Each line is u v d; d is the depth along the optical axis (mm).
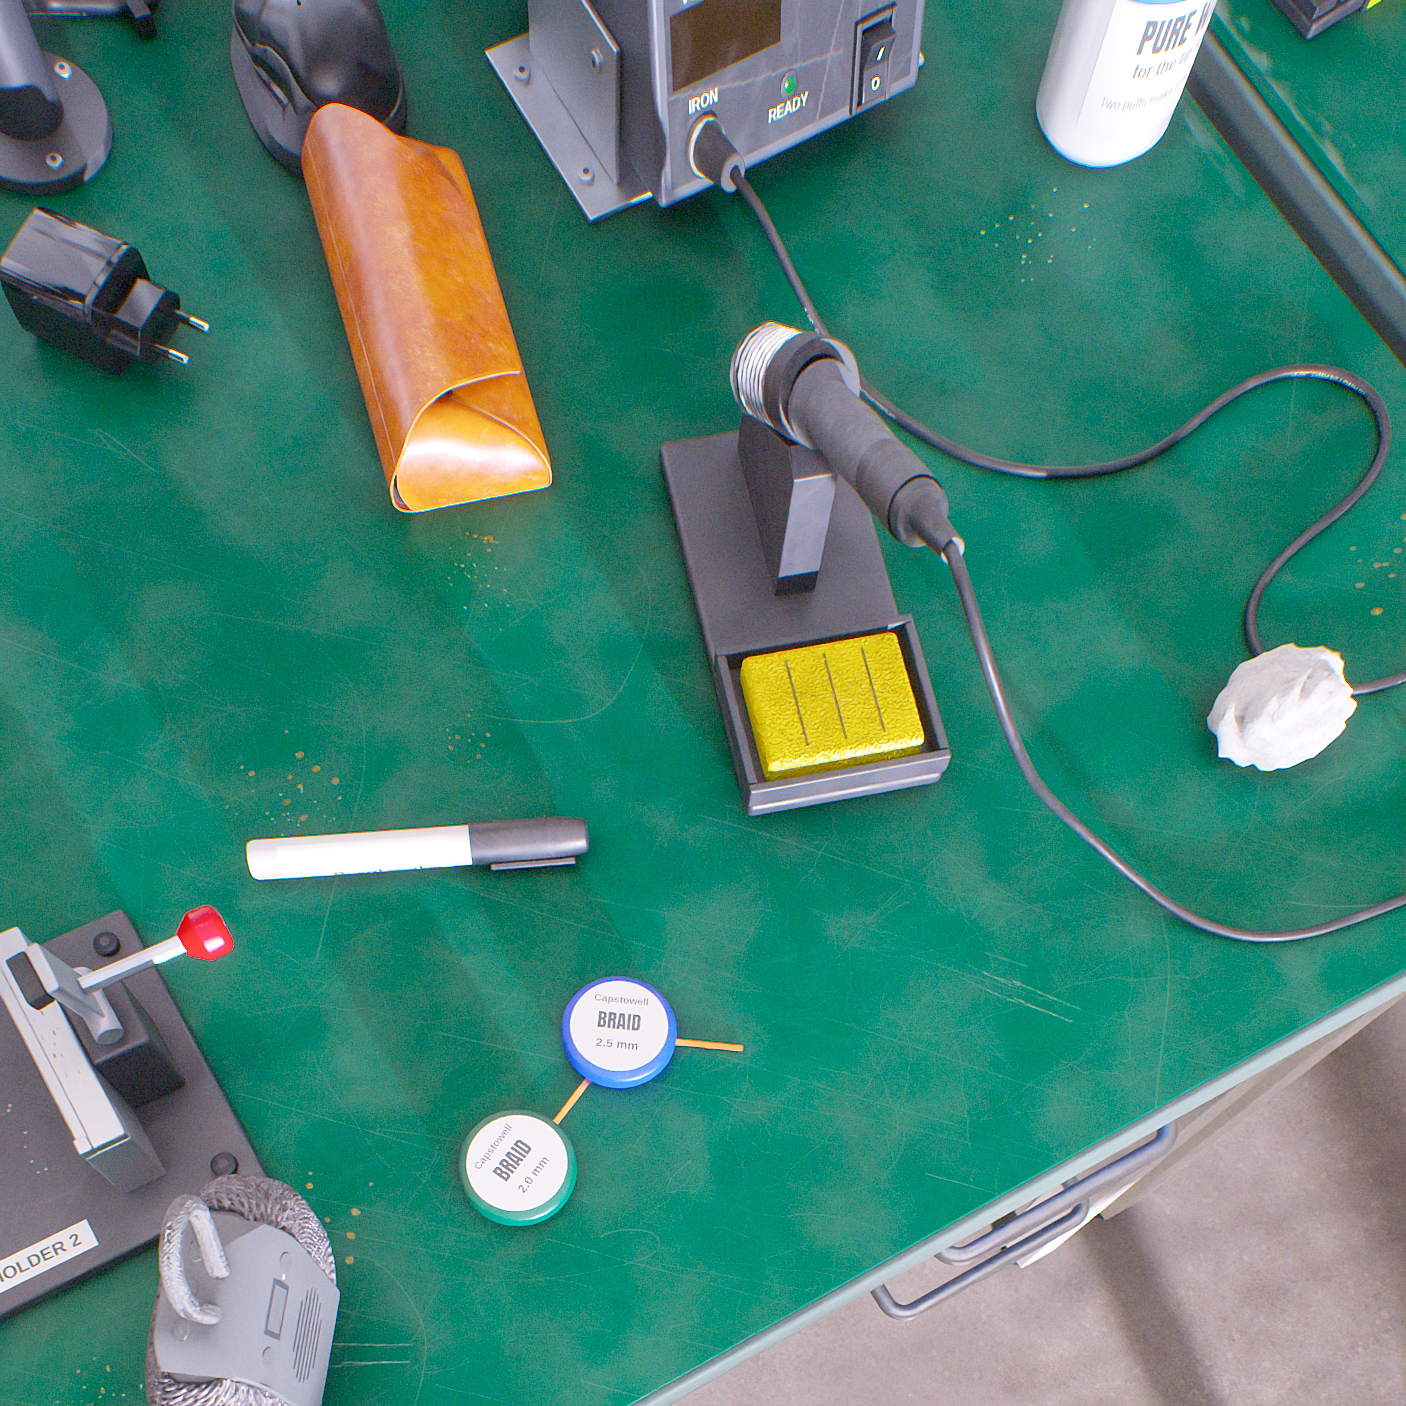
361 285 557
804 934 526
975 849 538
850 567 558
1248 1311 1283
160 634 552
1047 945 527
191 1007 510
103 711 542
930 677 558
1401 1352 1276
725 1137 503
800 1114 506
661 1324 483
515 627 559
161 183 609
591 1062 498
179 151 614
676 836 536
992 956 526
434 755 542
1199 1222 1305
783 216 616
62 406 579
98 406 579
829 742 521
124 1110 467
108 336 565
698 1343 481
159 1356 374
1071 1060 515
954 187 622
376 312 550
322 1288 440
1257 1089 978
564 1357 479
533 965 519
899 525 407
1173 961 527
